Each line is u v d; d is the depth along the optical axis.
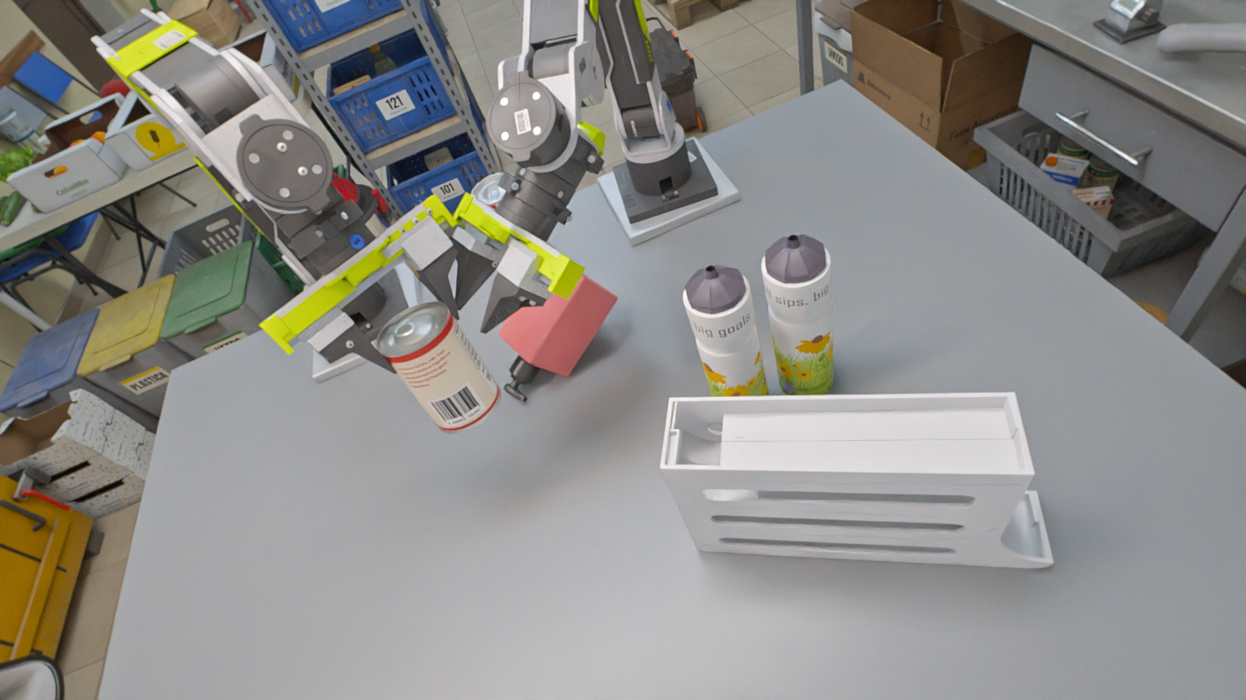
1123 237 1.295
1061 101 1.057
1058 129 1.088
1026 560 0.533
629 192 0.974
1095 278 0.704
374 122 2.187
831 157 0.950
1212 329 1.330
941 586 0.556
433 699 0.612
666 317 0.839
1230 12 0.890
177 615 0.751
